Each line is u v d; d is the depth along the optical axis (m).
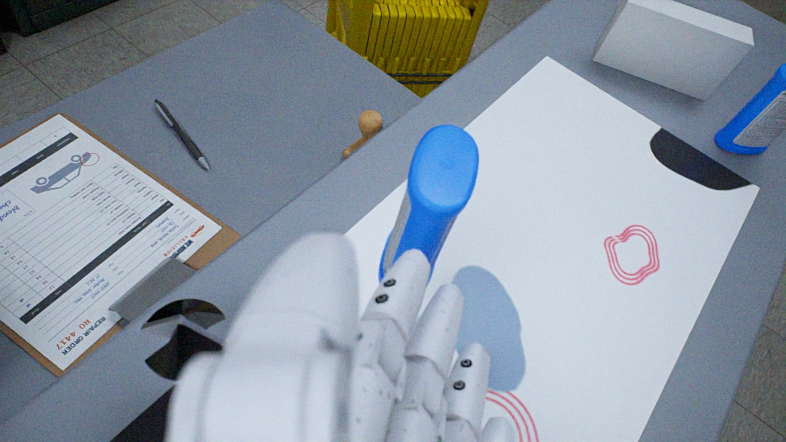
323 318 0.058
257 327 0.059
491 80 0.386
